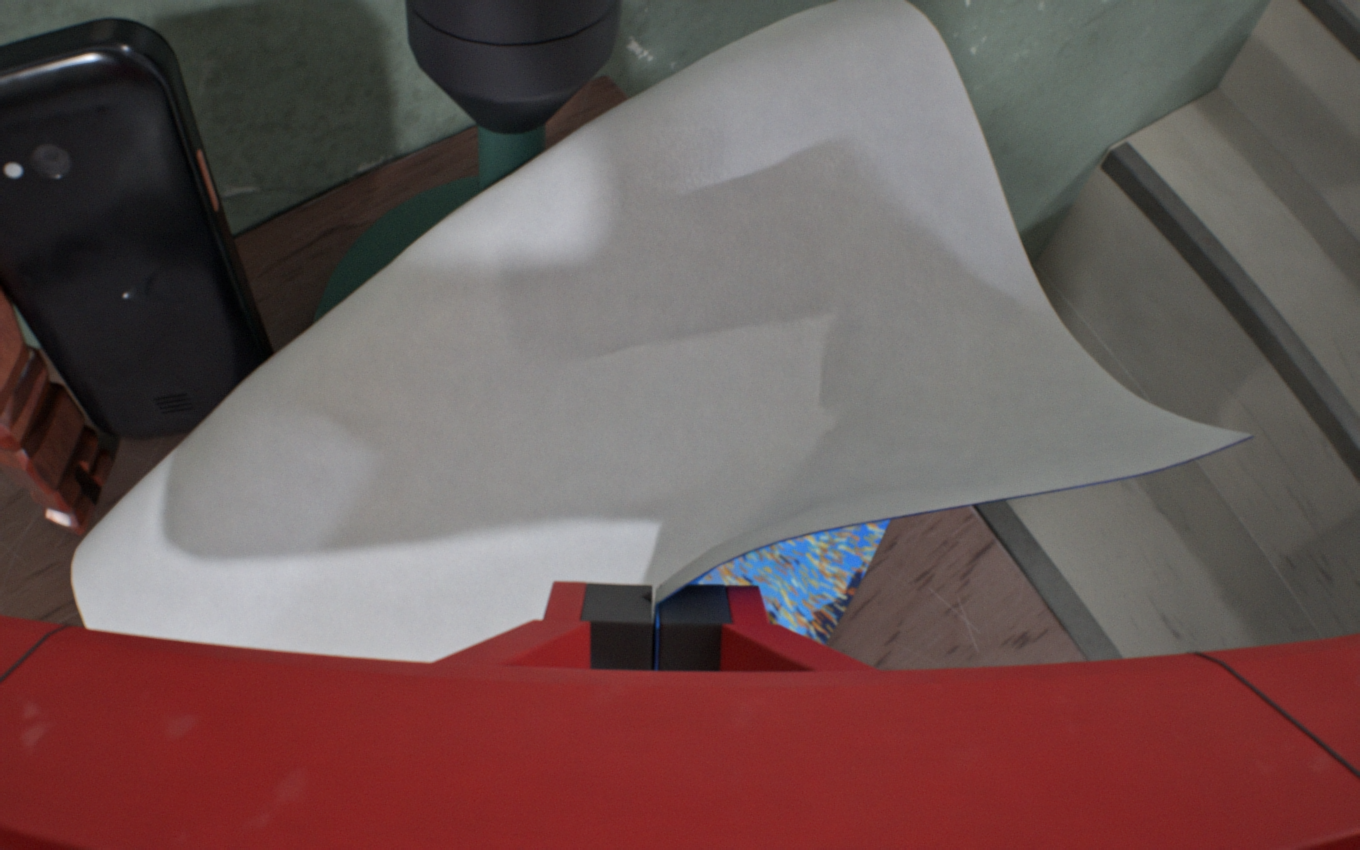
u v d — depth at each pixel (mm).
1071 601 788
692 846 62
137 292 185
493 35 142
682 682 87
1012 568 255
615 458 187
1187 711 77
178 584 166
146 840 56
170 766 66
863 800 68
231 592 168
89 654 82
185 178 164
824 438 190
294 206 297
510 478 180
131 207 164
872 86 179
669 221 172
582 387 179
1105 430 158
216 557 166
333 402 165
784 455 191
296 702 78
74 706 72
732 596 132
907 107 181
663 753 74
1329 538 756
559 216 165
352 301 168
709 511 189
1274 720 74
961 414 184
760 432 192
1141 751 72
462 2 137
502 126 170
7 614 211
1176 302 823
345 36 256
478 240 164
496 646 112
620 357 180
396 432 167
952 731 77
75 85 136
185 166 162
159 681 79
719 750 75
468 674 87
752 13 365
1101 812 64
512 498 181
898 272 190
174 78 149
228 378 221
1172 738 73
